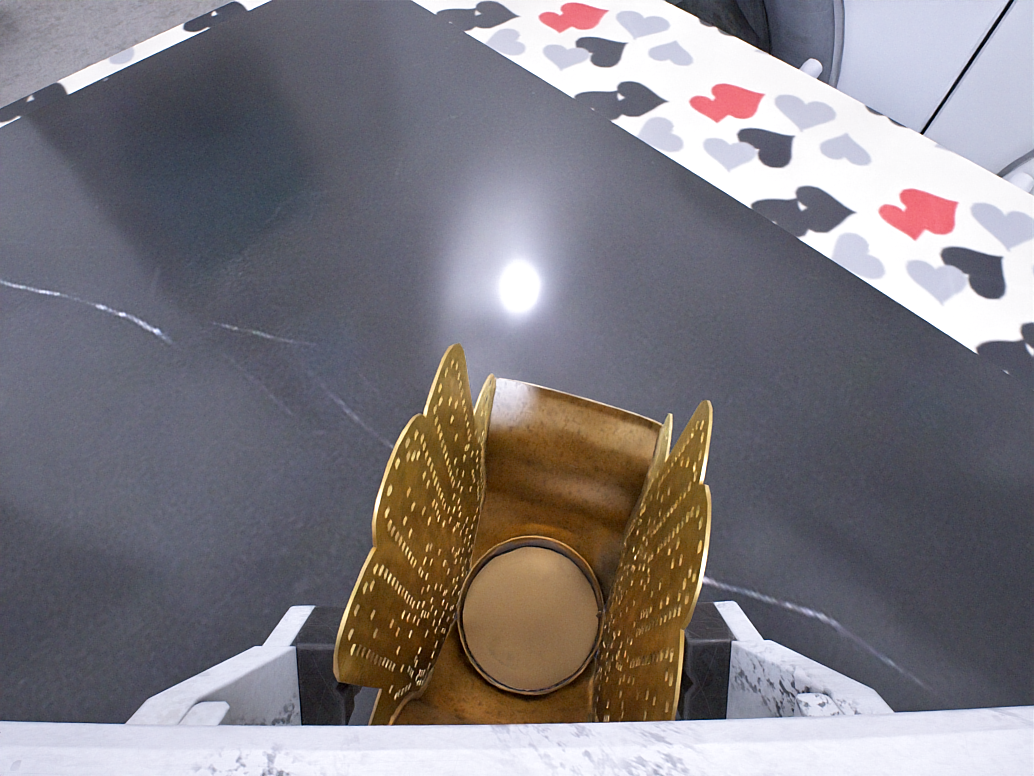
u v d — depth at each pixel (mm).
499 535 233
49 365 281
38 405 271
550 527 233
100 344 288
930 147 374
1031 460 266
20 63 637
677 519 127
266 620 227
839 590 237
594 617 228
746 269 319
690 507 117
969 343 299
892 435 272
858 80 624
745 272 318
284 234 325
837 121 384
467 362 287
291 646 106
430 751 70
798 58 613
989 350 297
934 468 264
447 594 196
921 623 231
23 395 273
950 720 75
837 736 72
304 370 283
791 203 345
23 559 236
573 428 191
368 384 280
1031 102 523
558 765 68
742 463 263
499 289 309
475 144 363
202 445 263
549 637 225
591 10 442
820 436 271
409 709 163
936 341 298
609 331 297
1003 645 227
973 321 306
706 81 402
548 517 230
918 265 324
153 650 221
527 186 346
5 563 235
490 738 73
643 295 308
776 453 266
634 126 376
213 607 229
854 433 272
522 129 371
